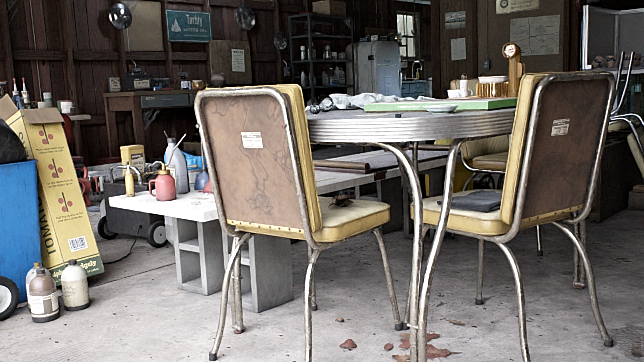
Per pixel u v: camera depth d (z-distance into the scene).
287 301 2.514
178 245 2.709
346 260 3.085
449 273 2.798
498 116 1.727
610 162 3.688
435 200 2.081
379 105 2.042
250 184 1.866
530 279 2.663
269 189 1.824
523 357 1.768
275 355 2.018
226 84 8.073
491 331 2.131
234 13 8.097
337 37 8.909
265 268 2.414
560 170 1.829
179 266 2.725
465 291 2.549
